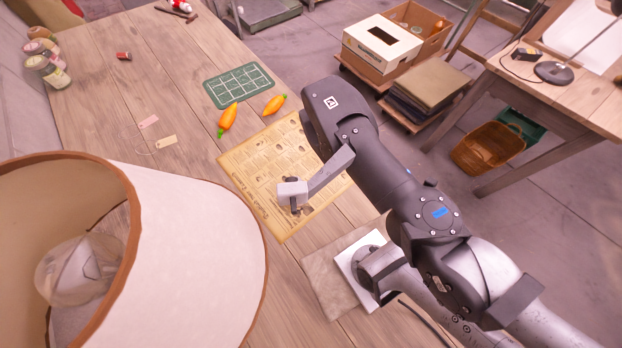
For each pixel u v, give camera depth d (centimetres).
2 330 20.7
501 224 144.7
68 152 16.5
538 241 139.7
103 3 270.5
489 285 20.7
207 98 78.8
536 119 104.1
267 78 83.4
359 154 28.3
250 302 25.0
